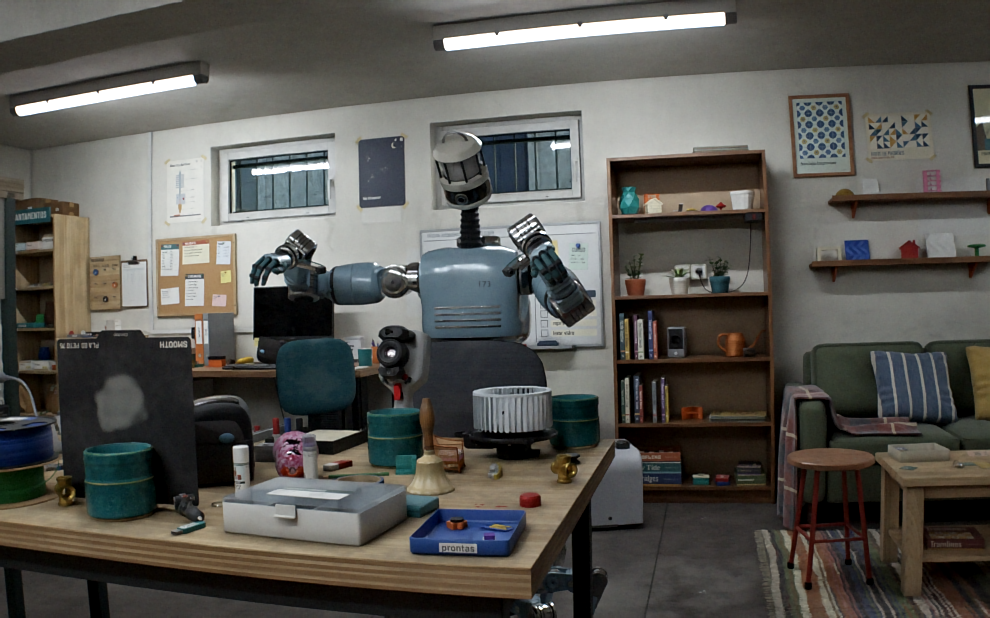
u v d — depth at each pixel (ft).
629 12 10.678
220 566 3.424
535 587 3.157
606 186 14.653
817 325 13.750
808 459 9.187
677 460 13.458
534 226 5.765
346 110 15.900
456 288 7.399
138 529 3.657
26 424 4.251
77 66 12.039
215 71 12.965
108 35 8.844
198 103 14.951
